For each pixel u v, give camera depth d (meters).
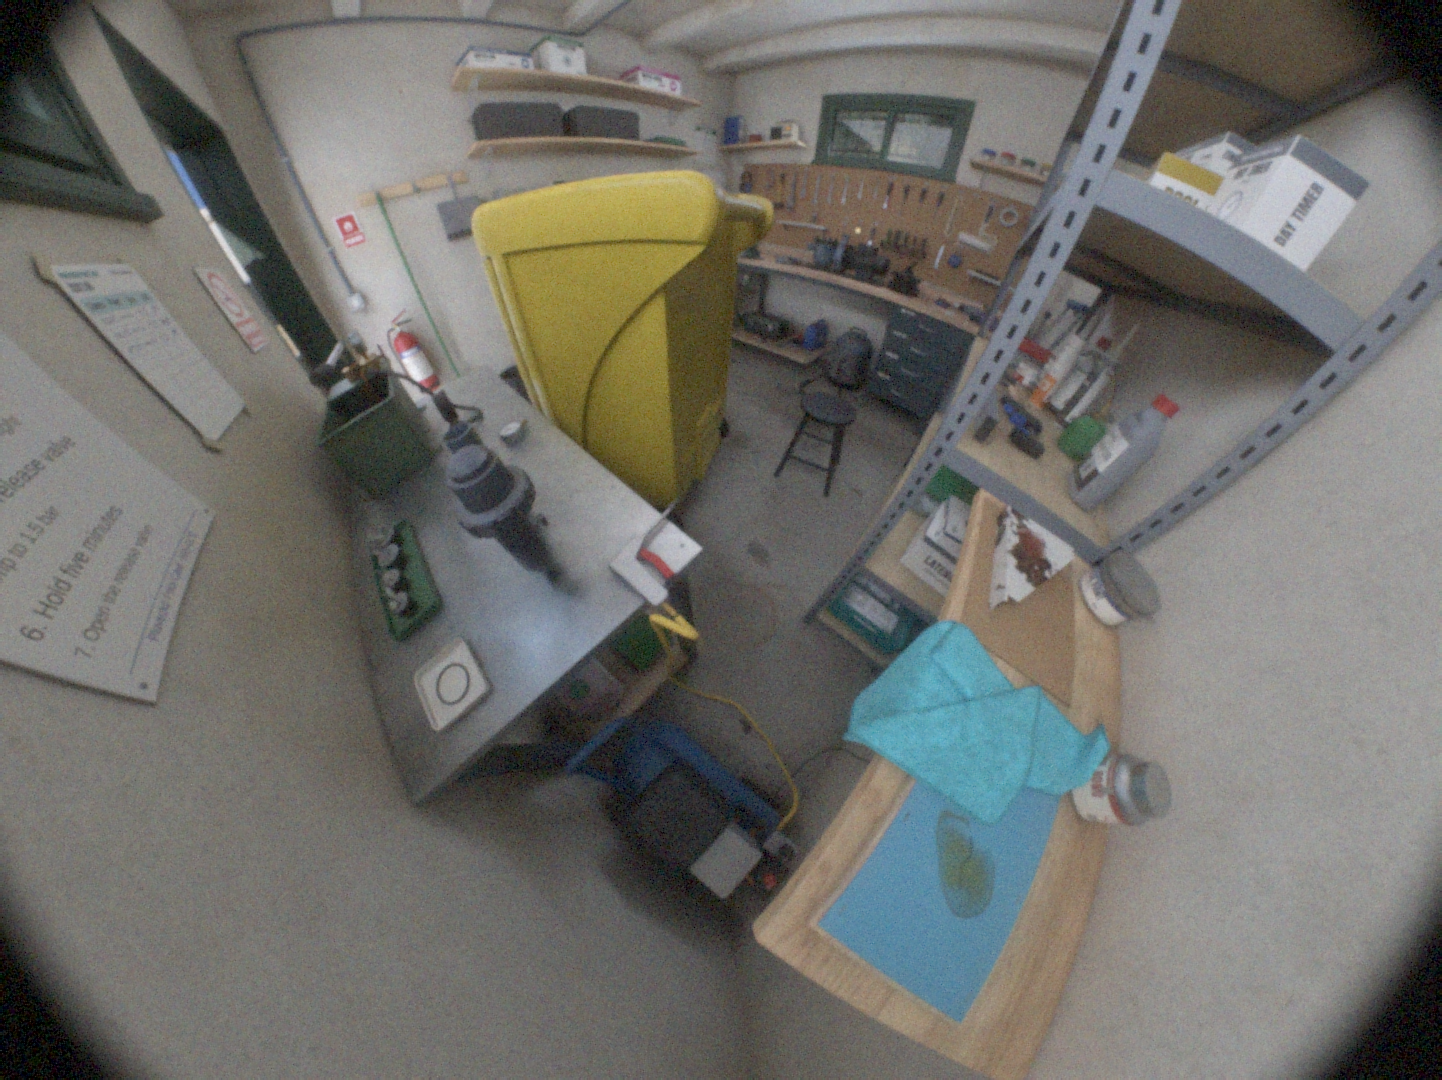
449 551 0.451
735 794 0.622
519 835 0.336
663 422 0.928
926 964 0.089
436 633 0.361
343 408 0.551
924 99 0.901
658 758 0.643
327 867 0.093
